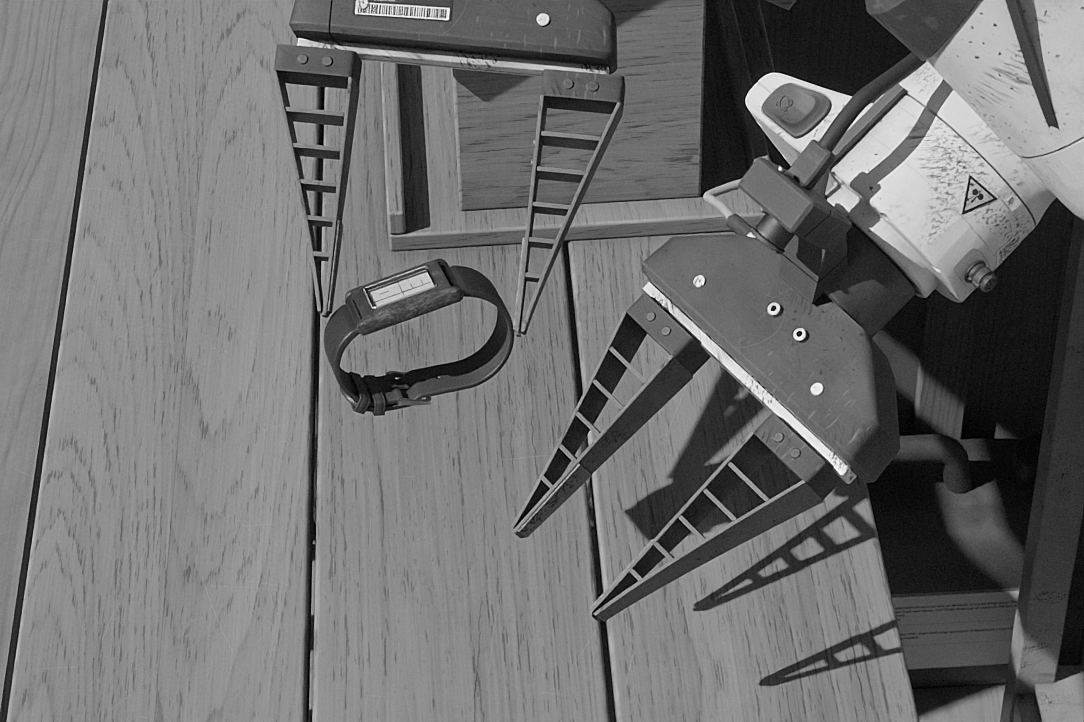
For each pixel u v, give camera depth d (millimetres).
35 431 1392
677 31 1362
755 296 1093
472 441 1301
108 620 1209
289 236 1436
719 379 1335
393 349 1359
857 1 2167
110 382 1342
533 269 1409
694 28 1362
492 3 1101
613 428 1112
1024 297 2392
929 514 2359
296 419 1317
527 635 1196
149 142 1509
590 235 1425
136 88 1553
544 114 1113
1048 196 1072
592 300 1387
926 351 2409
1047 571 2171
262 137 1511
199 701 1169
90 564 1238
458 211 1431
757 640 1191
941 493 2380
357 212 1452
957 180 1055
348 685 1174
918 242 1056
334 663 1185
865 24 2182
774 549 1237
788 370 1072
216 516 1262
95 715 1163
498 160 1409
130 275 1412
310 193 1467
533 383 1335
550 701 1165
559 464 1125
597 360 1348
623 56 1370
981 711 2437
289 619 1207
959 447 2352
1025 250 2355
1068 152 983
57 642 1199
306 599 1219
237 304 1390
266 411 1322
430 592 1219
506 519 1257
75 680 1180
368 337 1367
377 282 1106
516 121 1393
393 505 1266
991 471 2402
